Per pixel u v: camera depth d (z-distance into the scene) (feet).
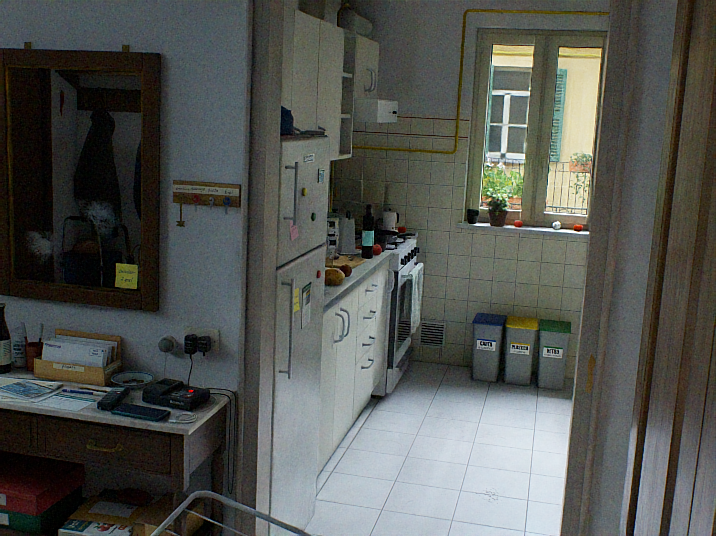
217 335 8.789
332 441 12.852
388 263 16.040
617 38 7.407
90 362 8.831
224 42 8.288
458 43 17.997
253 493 8.983
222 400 8.528
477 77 18.365
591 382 7.952
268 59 8.172
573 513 8.201
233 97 8.358
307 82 12.795
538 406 16.683
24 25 8.760
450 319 19.000
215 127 8.453
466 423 15.586
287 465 10.020
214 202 8.537
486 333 17.881
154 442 7.922
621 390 7.939
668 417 2.016
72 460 8.196
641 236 7.670
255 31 8.157
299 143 9.373
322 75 13.549
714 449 1.452
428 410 16.175
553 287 18.348
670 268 2.208
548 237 18.199
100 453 8.081
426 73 18.257
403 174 18.712
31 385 8.612
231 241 8.613
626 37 7.388
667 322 2.175
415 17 18.118
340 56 14.519
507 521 11.879
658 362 2.274
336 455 13.875
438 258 18.836
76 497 9.239
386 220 17.345
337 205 19.181
